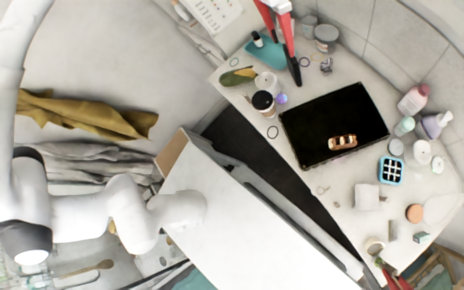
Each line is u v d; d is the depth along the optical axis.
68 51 0.445
